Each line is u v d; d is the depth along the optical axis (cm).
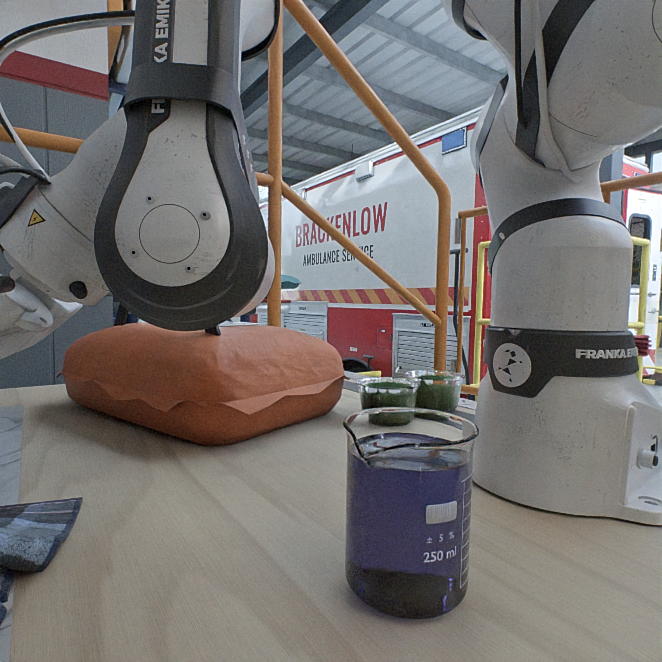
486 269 309.8
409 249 371.8
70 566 27.1
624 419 34.0
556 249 35.0
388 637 21.8
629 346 35.7
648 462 35.6
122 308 67.2
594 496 34.2
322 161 889.9
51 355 99.2
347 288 445.7
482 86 572.3
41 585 25.3
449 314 338.3
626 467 33.8
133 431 54.8
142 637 21.5
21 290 36.7
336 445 50.5
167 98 24.5
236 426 49.1
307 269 508.6
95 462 44.3
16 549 25.1
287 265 547.7
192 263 23.9
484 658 20.6
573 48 29.3
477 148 44.6
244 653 20.7
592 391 34.8
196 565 27.4
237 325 64.3
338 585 25.7
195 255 23.9
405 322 378.0
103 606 23.7
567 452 35.0
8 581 24.8
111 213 24.3
